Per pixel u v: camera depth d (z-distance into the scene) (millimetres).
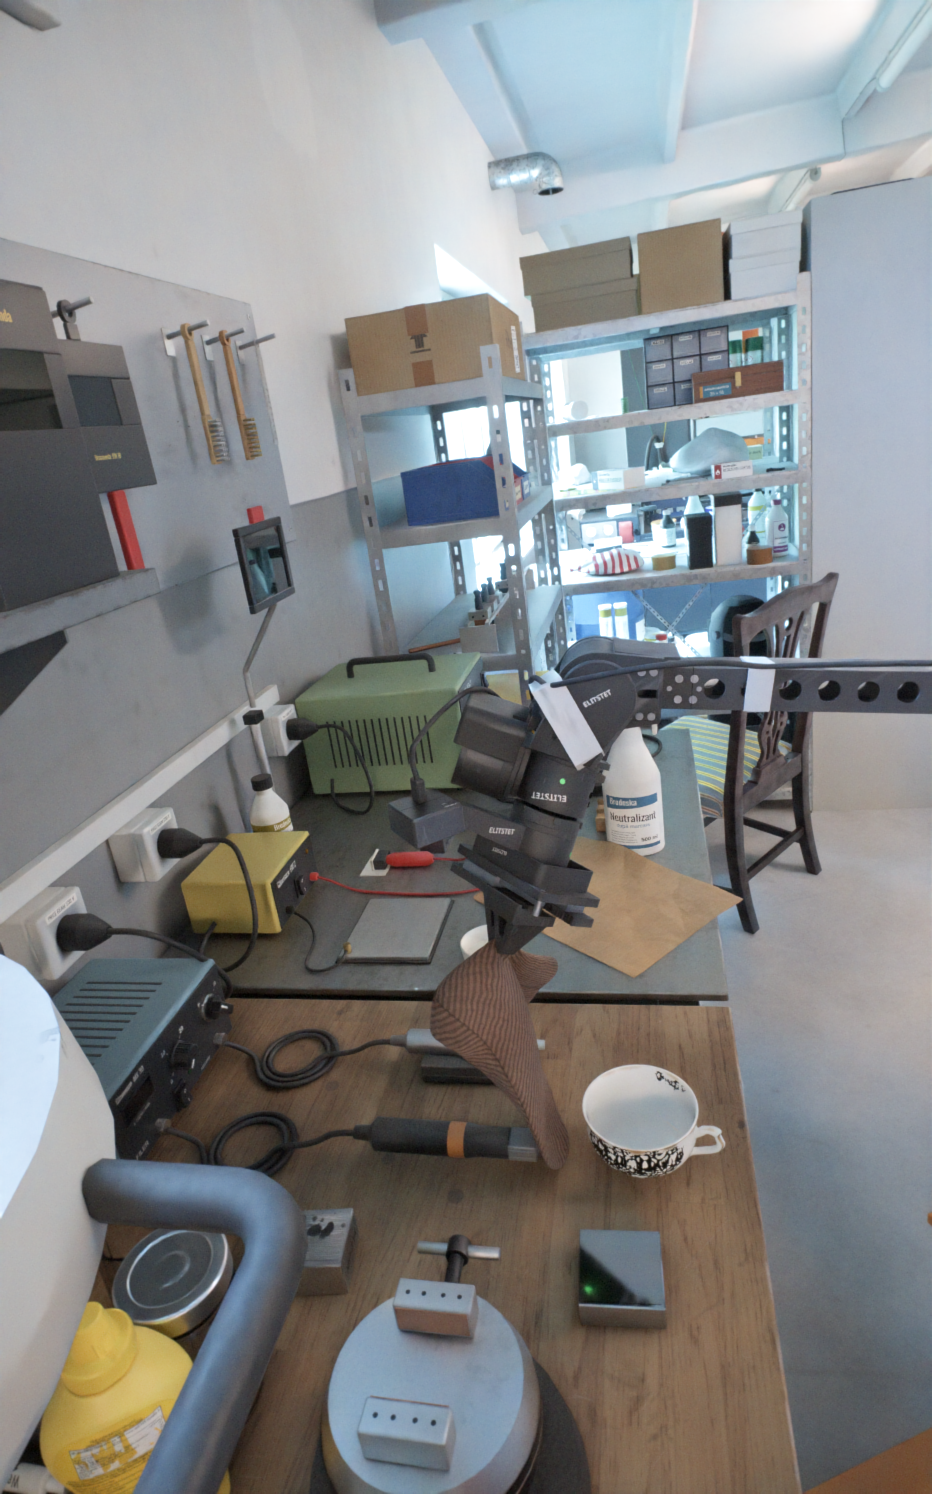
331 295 1962
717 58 3963
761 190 6784
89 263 1071
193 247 1359
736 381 2637
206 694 1314
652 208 6724
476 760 659
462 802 644
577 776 658
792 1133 1754
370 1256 670
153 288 1210
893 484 2648
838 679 612
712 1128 680
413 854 1266
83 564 735
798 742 2556
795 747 2568
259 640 1291
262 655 1508
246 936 1150
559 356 3437
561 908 672
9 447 658
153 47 1279
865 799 3007
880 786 2981
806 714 2517
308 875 1229
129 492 1124
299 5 1876
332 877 1276
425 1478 437
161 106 1291
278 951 1104
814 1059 1937
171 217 1299
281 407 1652
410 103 2798
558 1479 487
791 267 2522
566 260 2622
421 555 2589
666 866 1174
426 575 2632
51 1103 147
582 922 664
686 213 7135
